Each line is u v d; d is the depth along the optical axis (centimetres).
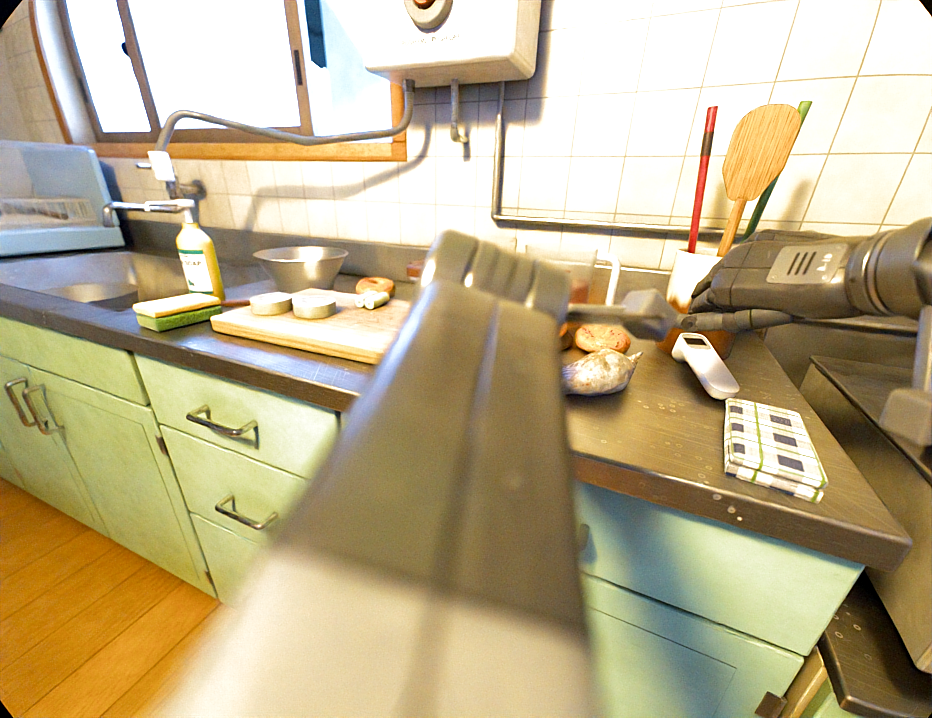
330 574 5.6
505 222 89.9
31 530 128.8
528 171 83.9
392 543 6.2
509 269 17.7
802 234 32.0
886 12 56.9
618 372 47.3
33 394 96.4
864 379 60.2
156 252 135.6
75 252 129.3
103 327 67.1
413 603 5.6
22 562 118.1
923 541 39.3
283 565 5.6
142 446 82.8
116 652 96.6
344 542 6.0
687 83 68.5
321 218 110.1
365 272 109.0
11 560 118.5
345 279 105.9
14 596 108.5
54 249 123.8
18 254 117.3
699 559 39.7
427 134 89.6
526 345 12.8
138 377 73.9
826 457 39.0
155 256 129.1
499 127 80.3
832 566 34.8
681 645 44.6
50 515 134.5
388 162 95.9
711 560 39.3
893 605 41.3
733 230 52.7
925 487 40.4
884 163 62.8
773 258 31.9
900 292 24.7
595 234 83.2
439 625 5.4
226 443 68.9
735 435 38.1
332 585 5.4
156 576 114.8
